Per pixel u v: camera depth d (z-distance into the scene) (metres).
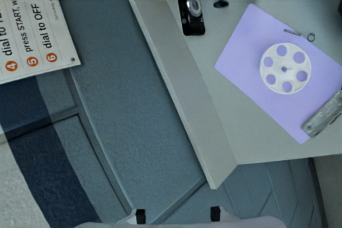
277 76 0.313
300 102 0.306
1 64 0.207
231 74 0.381
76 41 0.291
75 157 0.253
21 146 0.211
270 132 0.367
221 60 0.385
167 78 0.368
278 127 0.352
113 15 0.350
